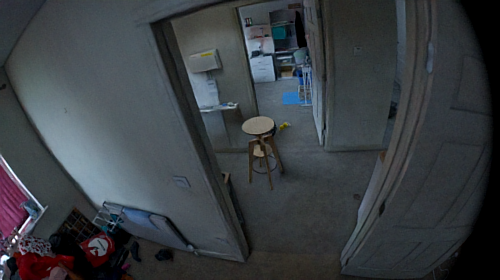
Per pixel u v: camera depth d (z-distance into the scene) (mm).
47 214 1521
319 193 2090
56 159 1672
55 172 1707
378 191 825
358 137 2336
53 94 1036
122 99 871
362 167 2174
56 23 708
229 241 1410
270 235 1840
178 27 2188
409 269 856
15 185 1282
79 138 1221
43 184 1545
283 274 1460
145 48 665
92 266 1574
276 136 3186
